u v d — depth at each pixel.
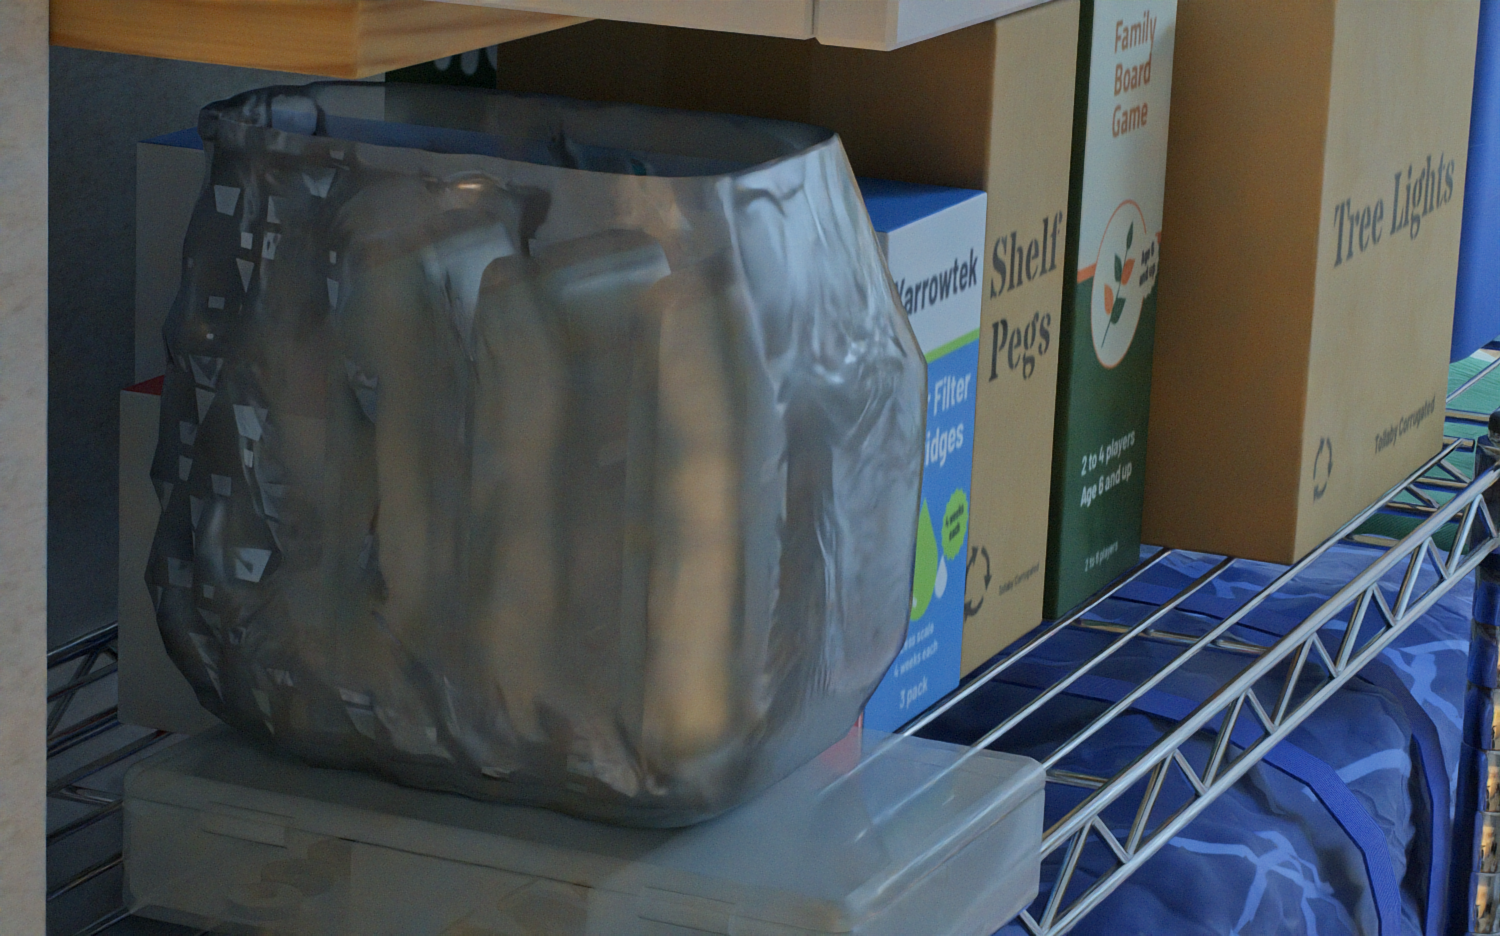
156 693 1.229
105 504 1.436
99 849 1.463
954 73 1.271
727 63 1.300
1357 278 1.489
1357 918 1.510
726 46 1.299
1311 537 1.480
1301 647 1.398
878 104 1.283
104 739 1.456
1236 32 1.432
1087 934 1.358
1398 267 1.540
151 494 1.215
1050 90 1.315
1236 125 1.438
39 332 0.933
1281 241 1.440
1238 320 1.452
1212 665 1.615
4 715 0.942
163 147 1.288
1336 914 1.491
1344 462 1.507
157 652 1.226
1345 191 1.459
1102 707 1.544
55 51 1.369
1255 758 1.354
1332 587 1.875
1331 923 1.484
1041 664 1.606
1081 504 1.391
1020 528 1.346
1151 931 1.367
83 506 1.423
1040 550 1.367
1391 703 1.641
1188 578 1.875
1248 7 1.428
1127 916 1.367
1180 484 1.473
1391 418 1.560
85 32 0.920
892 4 0.843
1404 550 1.500
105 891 1.471
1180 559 1.897
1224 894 1.396
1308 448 1.460
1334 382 1.480
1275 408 1.454
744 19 0.856
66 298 1.396
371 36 0.898
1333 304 1.464
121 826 1.475
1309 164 1.431
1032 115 1.303
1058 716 1.546
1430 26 1.535
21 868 0.957
